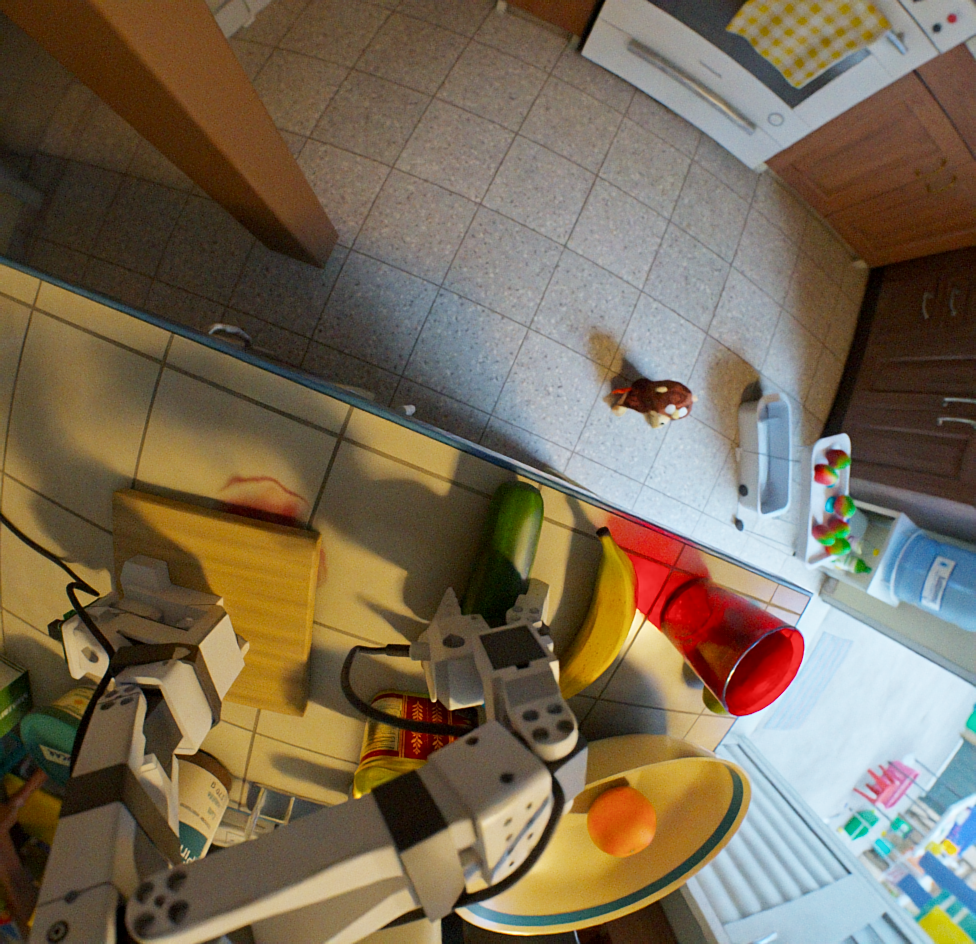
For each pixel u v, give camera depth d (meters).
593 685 0.337
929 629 1.043
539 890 0.324
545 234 1.113
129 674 0.146
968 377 0.820
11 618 0.239
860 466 1.159
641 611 0.329
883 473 1.061
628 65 0.917
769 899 0.743
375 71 0.925
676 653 0.346
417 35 0.912
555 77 1.005
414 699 0.299
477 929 0.343
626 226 1.142
